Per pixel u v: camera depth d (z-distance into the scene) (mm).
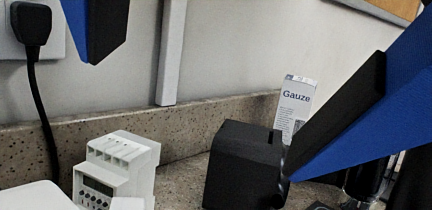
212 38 453
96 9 62
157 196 360
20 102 291
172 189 378
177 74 400
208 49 454
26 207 125
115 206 223
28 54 258
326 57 768
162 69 387
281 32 584
